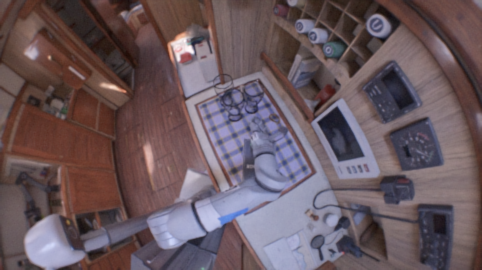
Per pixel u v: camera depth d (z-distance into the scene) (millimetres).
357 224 417
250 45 507
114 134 1417
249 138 604
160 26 978
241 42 471
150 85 1682
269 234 486
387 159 218
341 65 274
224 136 605
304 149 595
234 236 1162
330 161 490
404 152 155
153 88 1663
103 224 831
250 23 390
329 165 506
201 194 481
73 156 608
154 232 182
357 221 421
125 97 1526
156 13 806
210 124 621
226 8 297
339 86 501
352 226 429
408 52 84
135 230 251
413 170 140
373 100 204
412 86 102
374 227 383
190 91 676
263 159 307
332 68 292
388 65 131
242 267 738
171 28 1082
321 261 427
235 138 604
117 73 1675
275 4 311
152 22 859
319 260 430
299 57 429
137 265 184
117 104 1510
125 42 1388
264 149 327
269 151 325
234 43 462
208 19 313
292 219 504
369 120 248
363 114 261
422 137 105
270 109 648
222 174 560
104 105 1279
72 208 418
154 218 191
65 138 544
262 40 501
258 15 363
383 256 224
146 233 1101
